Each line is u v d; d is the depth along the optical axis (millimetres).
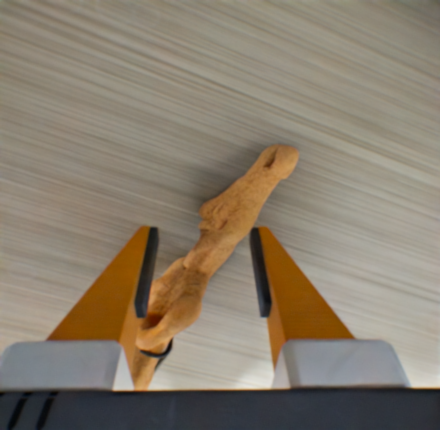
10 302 130
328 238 132
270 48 108
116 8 101
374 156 122
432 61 113
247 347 146
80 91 108
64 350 68
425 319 148
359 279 139
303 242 131
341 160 122
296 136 118
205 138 116
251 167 110
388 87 115
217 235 103
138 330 100
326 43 109
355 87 114
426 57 112
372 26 108
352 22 107
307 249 133
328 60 110
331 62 111
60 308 133
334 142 119
